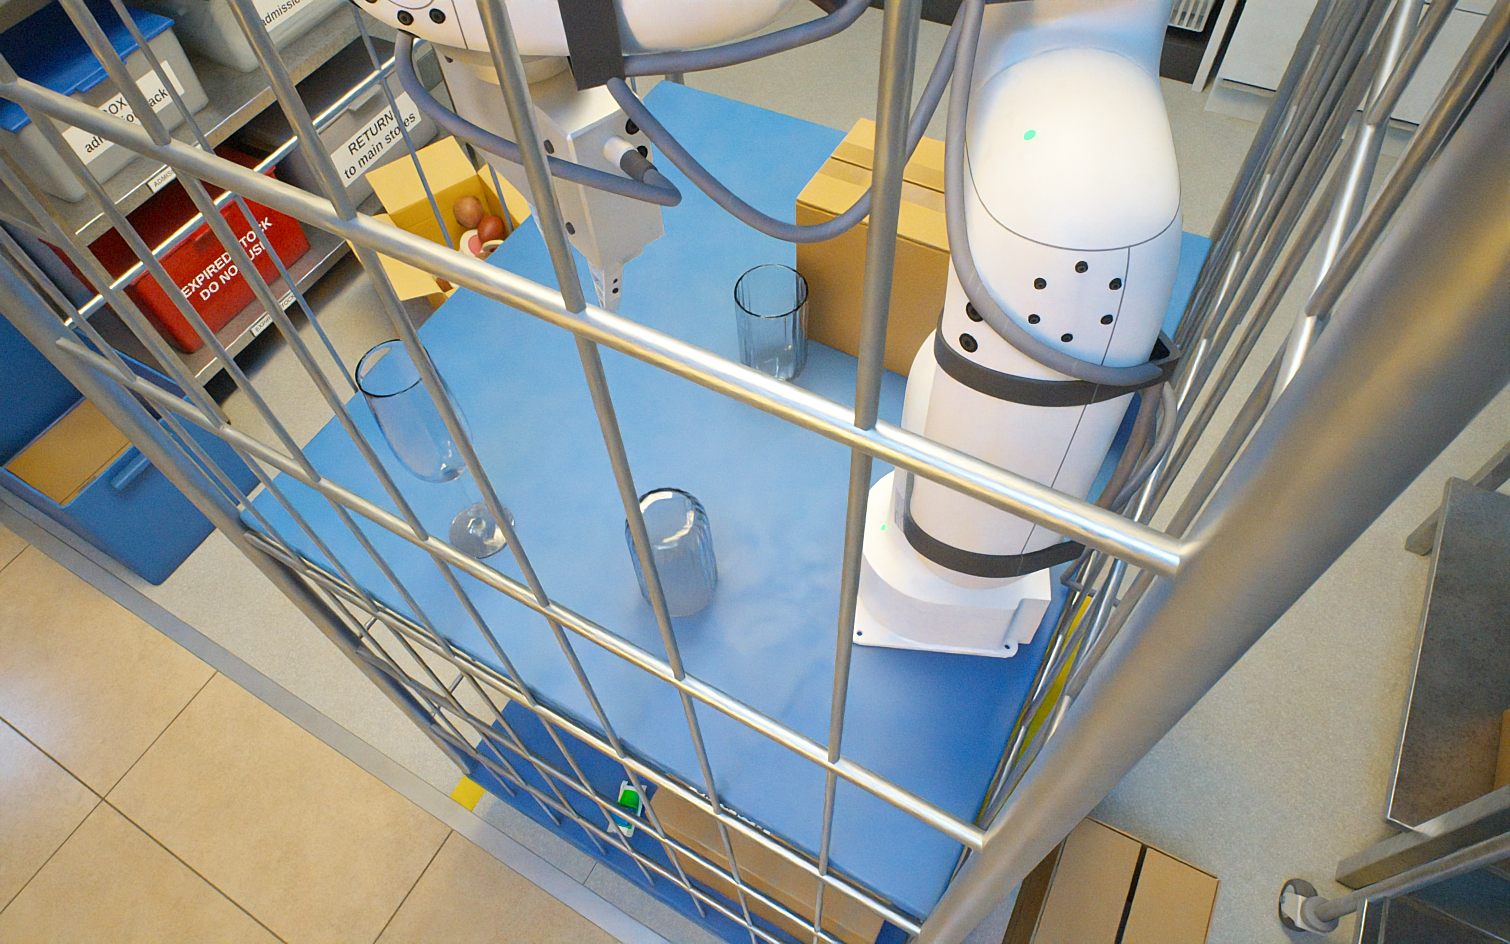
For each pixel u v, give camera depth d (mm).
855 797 661
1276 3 2181
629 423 865
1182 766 1554
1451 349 121
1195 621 196
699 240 997
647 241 439
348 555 806
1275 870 1454
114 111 1710
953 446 393
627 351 246
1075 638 570
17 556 1969
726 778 675
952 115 320
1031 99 321
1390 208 203
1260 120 2454
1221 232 963
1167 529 324
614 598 764
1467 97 180
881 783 430
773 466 826
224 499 817
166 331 1983
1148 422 376
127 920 1538
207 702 1748
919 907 618
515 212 2105
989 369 347
